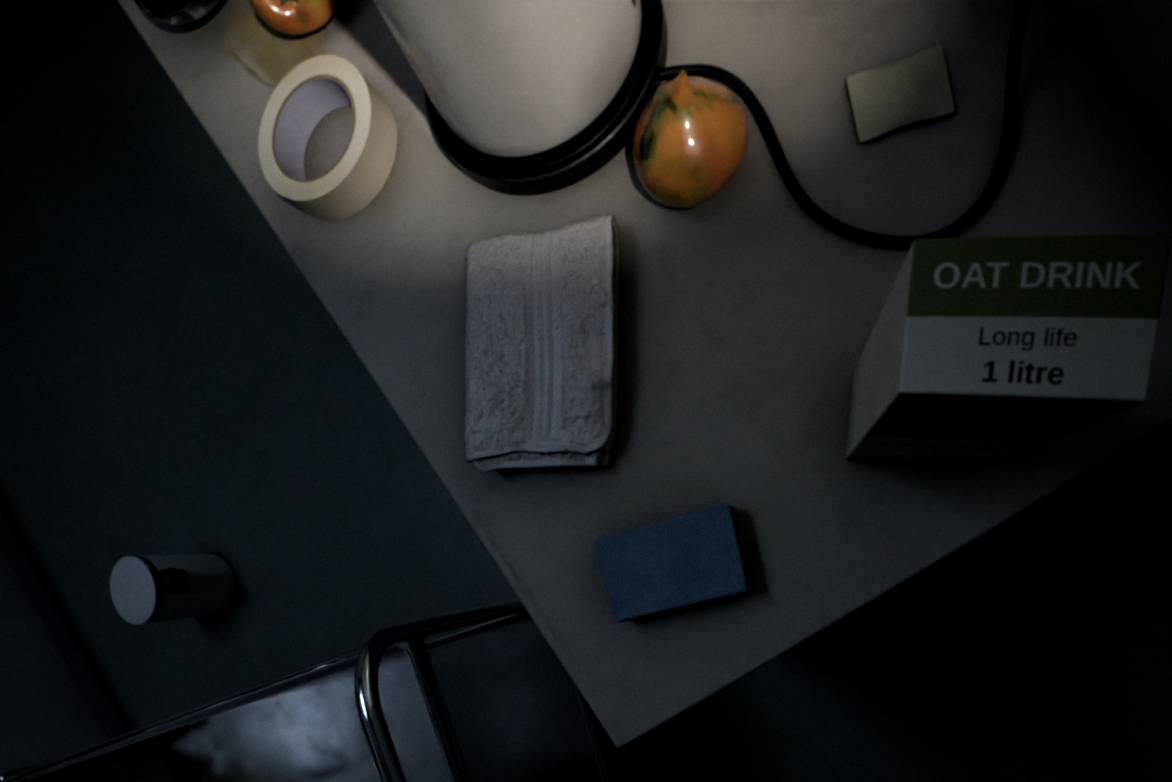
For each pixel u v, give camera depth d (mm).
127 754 949
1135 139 321
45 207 1698
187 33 515
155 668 1928
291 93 458
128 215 1600
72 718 1887
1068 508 735
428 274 493
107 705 2000
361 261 510
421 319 504
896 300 258
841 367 410
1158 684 762
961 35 338
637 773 1455
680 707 504
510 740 1279
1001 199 354
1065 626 970
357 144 449
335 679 775
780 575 456
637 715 517
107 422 1784
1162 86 290
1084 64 321
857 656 1237
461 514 1462
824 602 449
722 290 424
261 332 1536
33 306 1797
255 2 440
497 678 1259
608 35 348
